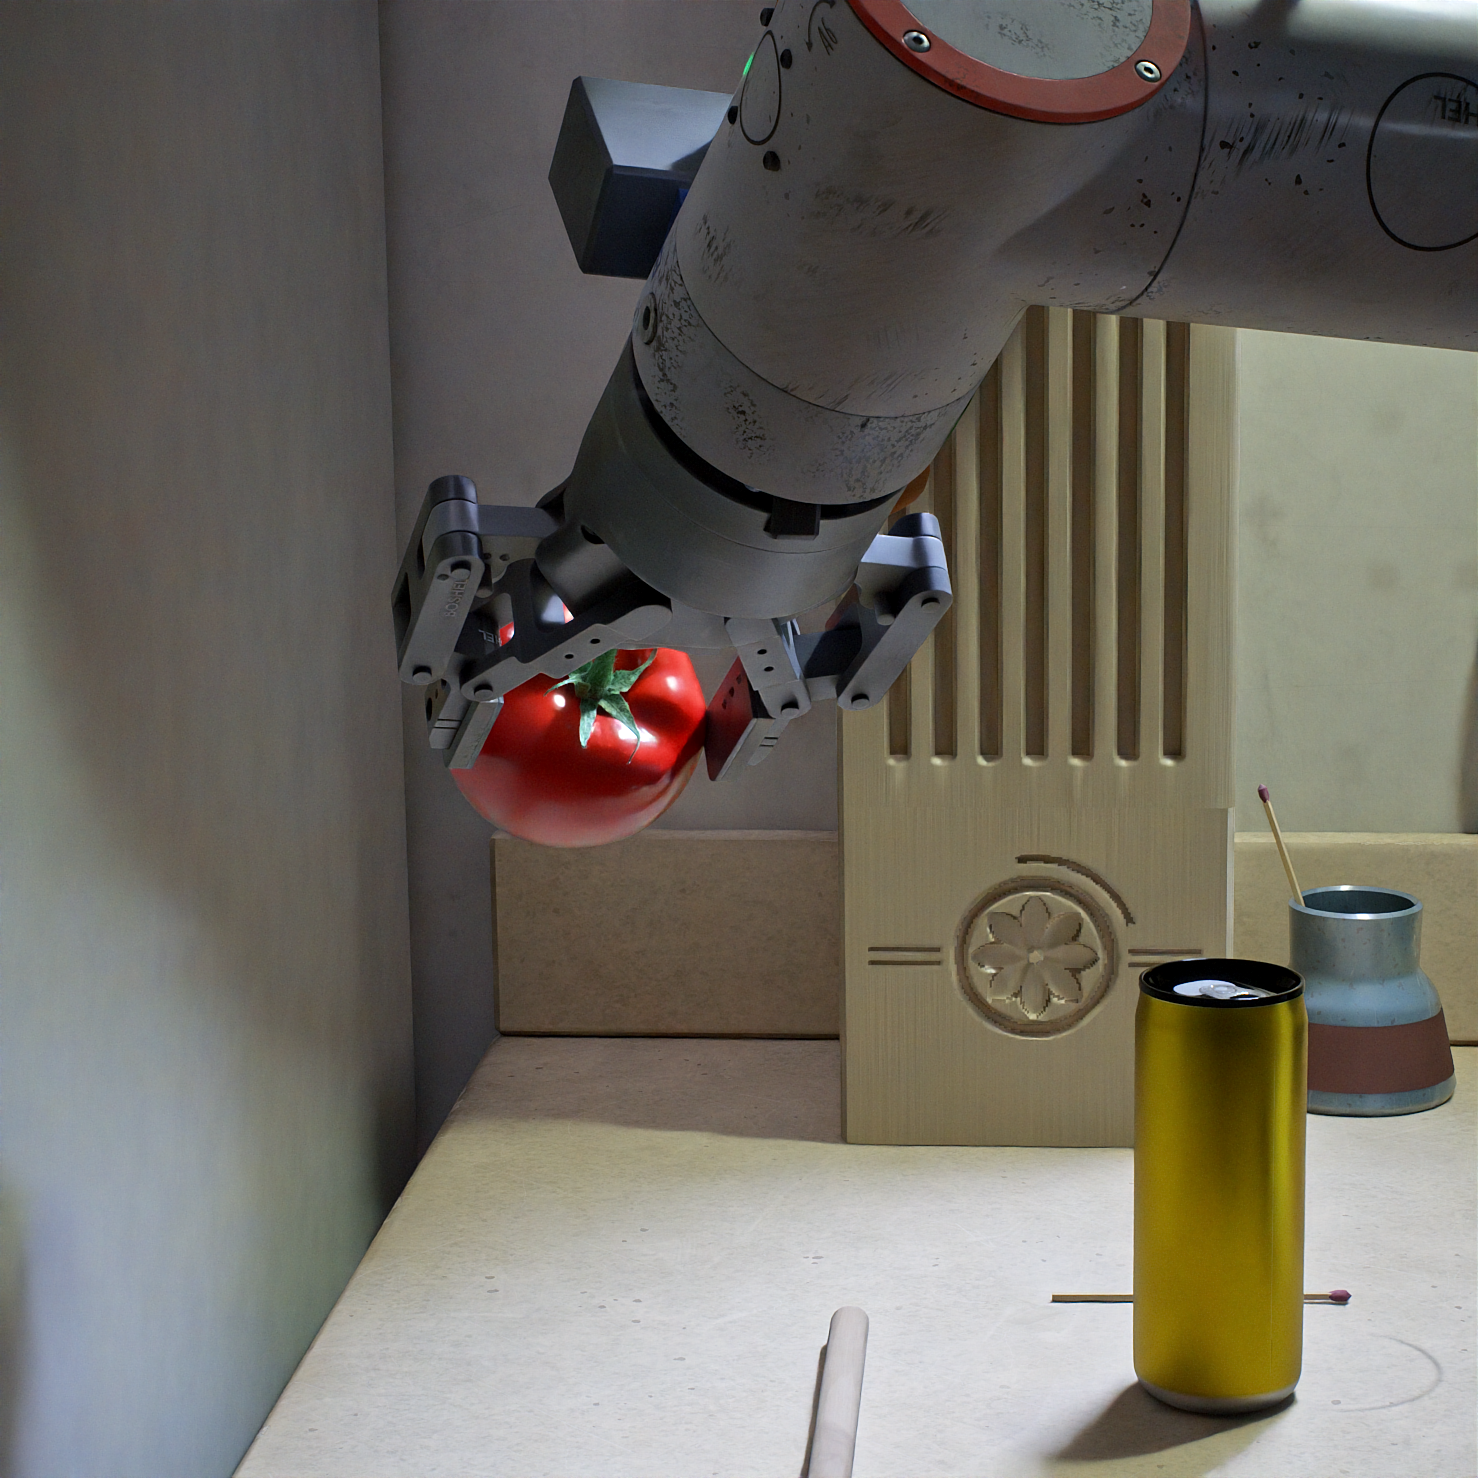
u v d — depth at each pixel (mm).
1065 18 685
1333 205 717
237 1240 1143
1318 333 755
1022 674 1289
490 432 1460
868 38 670
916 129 677
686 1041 1477
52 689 932
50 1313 931
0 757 886
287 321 1215
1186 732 1285
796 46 692
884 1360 1100
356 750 1336
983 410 1274
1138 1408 1057
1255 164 708
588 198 847
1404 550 1434
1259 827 1461
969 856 1301
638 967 1475
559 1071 1434
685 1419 1054
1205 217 710
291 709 1222
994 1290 1163
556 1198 1268
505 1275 1186
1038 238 705
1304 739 1452
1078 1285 1167
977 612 1287
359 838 1342
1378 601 1439
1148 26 692
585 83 862
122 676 1001
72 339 950
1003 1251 1202
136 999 1017
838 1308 1148
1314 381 1424
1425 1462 1012
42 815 923
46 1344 927
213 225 1108
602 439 810
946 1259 1195
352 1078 1329
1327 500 1433
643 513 801
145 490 1026
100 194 978
